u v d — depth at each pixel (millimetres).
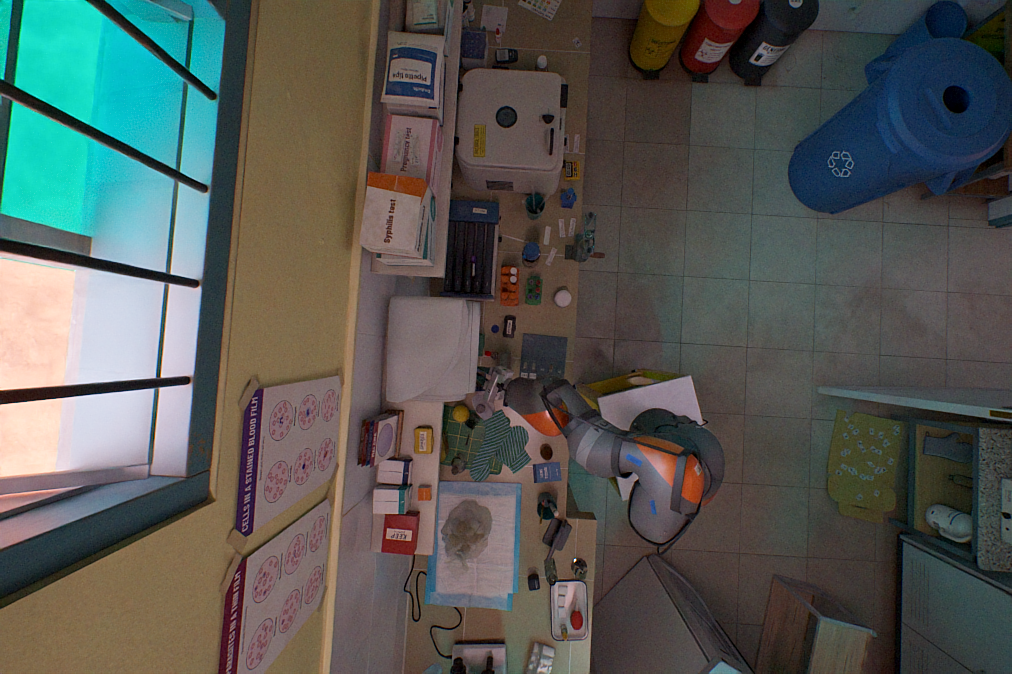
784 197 2440
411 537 1031
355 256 878
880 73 1860
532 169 1343
